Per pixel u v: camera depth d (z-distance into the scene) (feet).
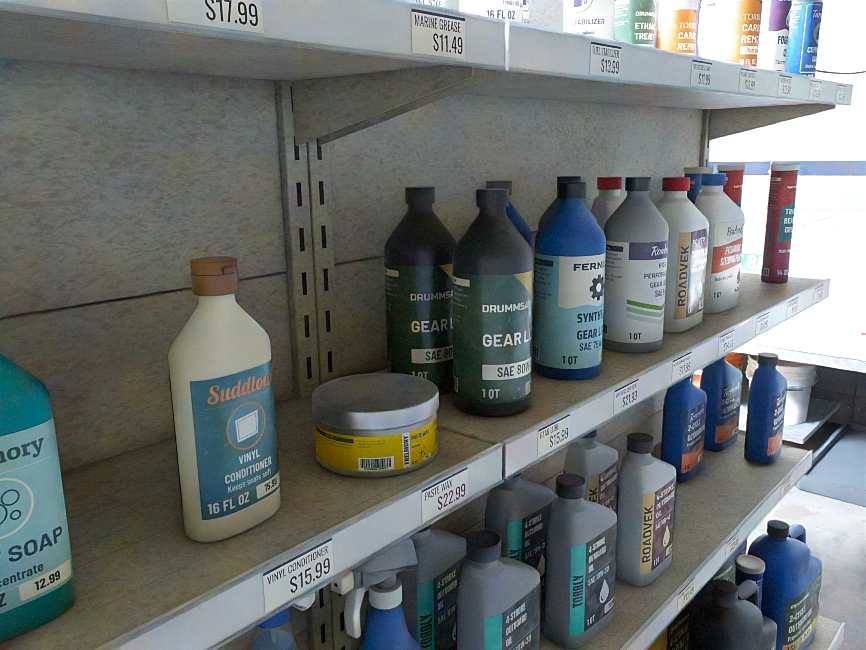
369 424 2.099
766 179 10.644
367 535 1.935
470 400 2.626
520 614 2.848
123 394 2.349
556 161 4.035
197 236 2.466
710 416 5.373
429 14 1.839
